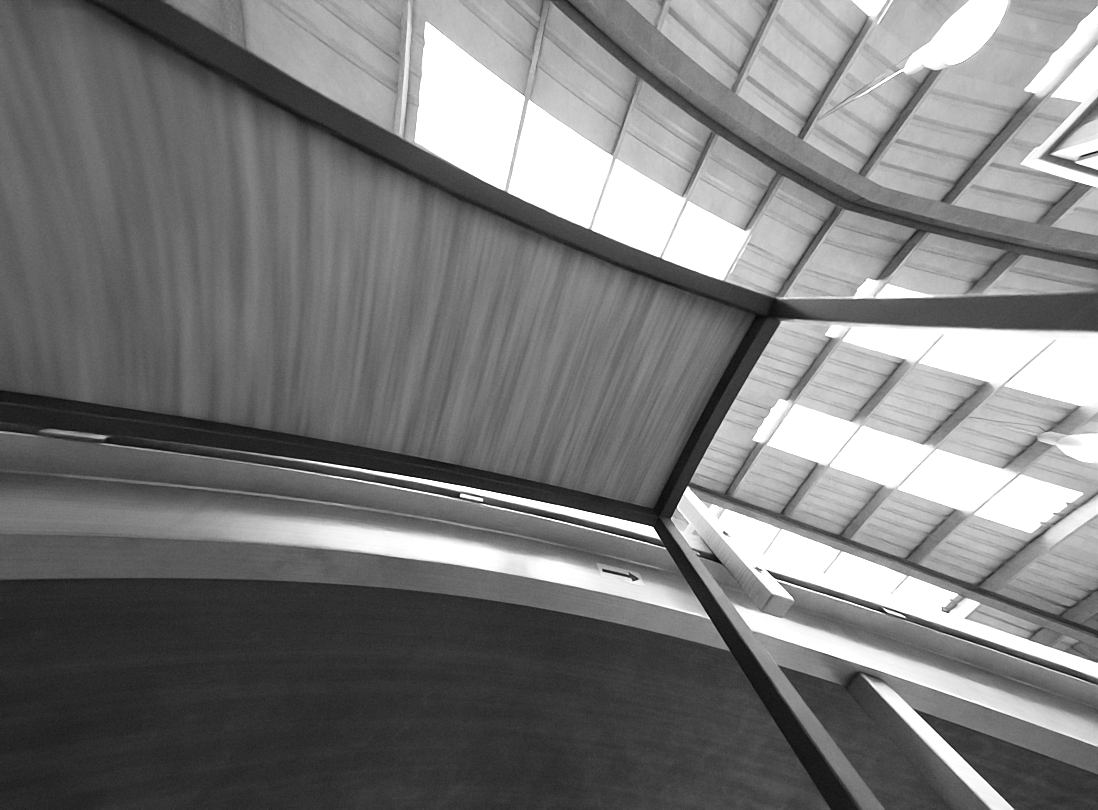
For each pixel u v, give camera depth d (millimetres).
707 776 699
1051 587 8403
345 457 453
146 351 410
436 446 489
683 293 453
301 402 445
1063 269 6493
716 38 4825
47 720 465
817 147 5640
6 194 363
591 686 595
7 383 412
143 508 446
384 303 414
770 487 7792
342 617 479
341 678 514
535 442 507
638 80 4655
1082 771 740
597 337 460
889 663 687
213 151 359
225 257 386
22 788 490
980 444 7438
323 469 511
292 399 443
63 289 387
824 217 6134
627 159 5034
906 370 6809
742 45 4925
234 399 436
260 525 458
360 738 557
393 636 503
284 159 363
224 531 440
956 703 612
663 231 5562
